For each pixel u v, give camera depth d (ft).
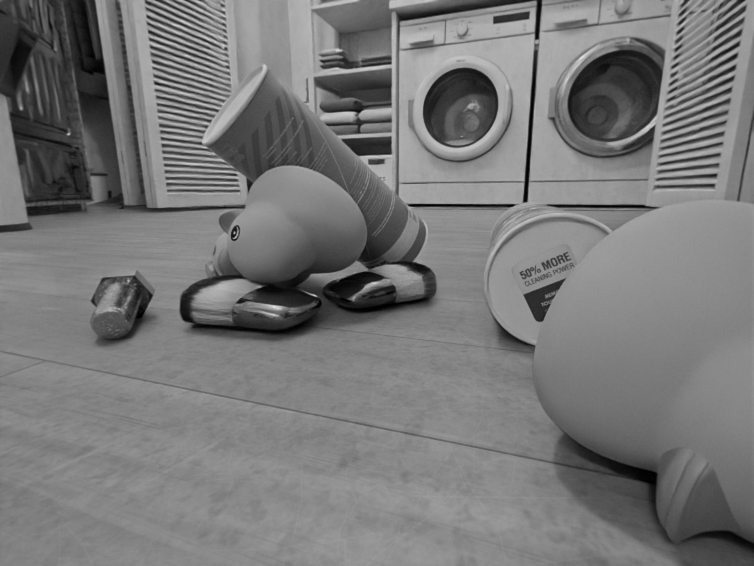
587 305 0.317
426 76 6.022
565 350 0.324
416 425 0.437
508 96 5.553
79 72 8.667
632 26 5.164
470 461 0.378
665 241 0.308
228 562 0.277
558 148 5.734
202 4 5.712
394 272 0.910
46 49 5.128
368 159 8.186
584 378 0.312
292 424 0.440
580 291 0.326
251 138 0.812
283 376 0.556
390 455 0.388
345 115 7.641
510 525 0.306
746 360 0.254
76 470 0.370
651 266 0.299
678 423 0.273
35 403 0.488
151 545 0.290
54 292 1.039
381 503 0.328
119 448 0.401
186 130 5.684
